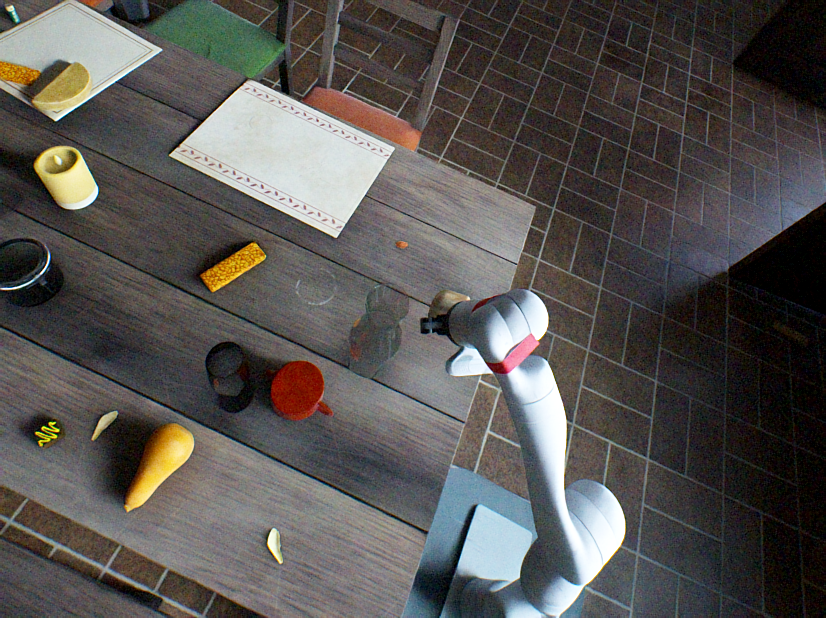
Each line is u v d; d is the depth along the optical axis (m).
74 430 0.867
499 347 0.666
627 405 1.874
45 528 1.340
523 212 1.337
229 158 1.229
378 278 1.144
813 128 3.117
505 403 1.782
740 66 3.289
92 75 1.283
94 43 1.342
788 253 2.089
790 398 2.037
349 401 0.986
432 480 0.941
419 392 1.024
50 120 1.187
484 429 1.718
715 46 3.403
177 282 1.042
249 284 1.072
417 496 0.922
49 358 0.918
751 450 1.880
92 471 0.841
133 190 1.134
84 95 1.230
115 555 1.340
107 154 1.170
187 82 1.337
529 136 2.547
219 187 1.185
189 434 0.864
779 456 1.890
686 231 2.418
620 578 1.560
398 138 1.750
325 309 1.078
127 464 0.856
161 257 1.064
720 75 3.222
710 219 2.496
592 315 2.053
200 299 1.034
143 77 1.315
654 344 2.040
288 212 1.182
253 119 1.310
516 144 2.496
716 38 3.463
